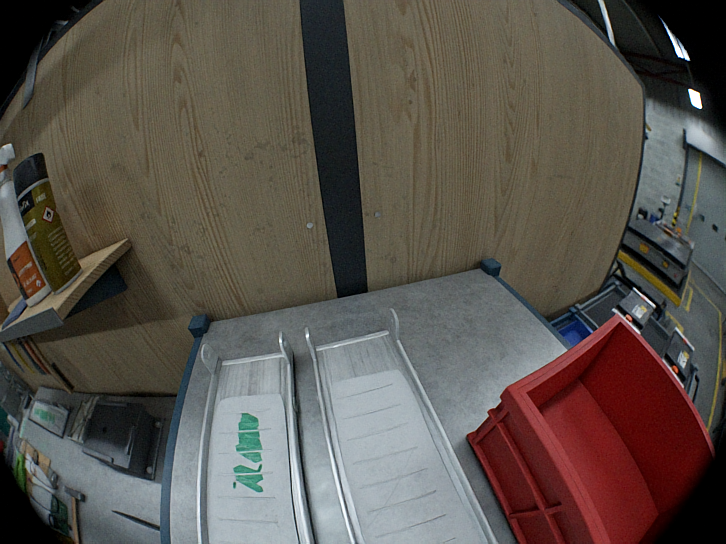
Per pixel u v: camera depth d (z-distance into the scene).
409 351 0.315
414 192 0.366
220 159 0.270
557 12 0.150
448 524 0.122
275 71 0.222
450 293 0.410
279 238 0.358
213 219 0.314
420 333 0.340
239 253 0.355
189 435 0.210
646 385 0.105
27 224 0.082
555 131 0.336
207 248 0.335
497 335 0.317
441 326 0.347
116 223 0.259
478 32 0.214
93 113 0.144
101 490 0.181
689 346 0.248
